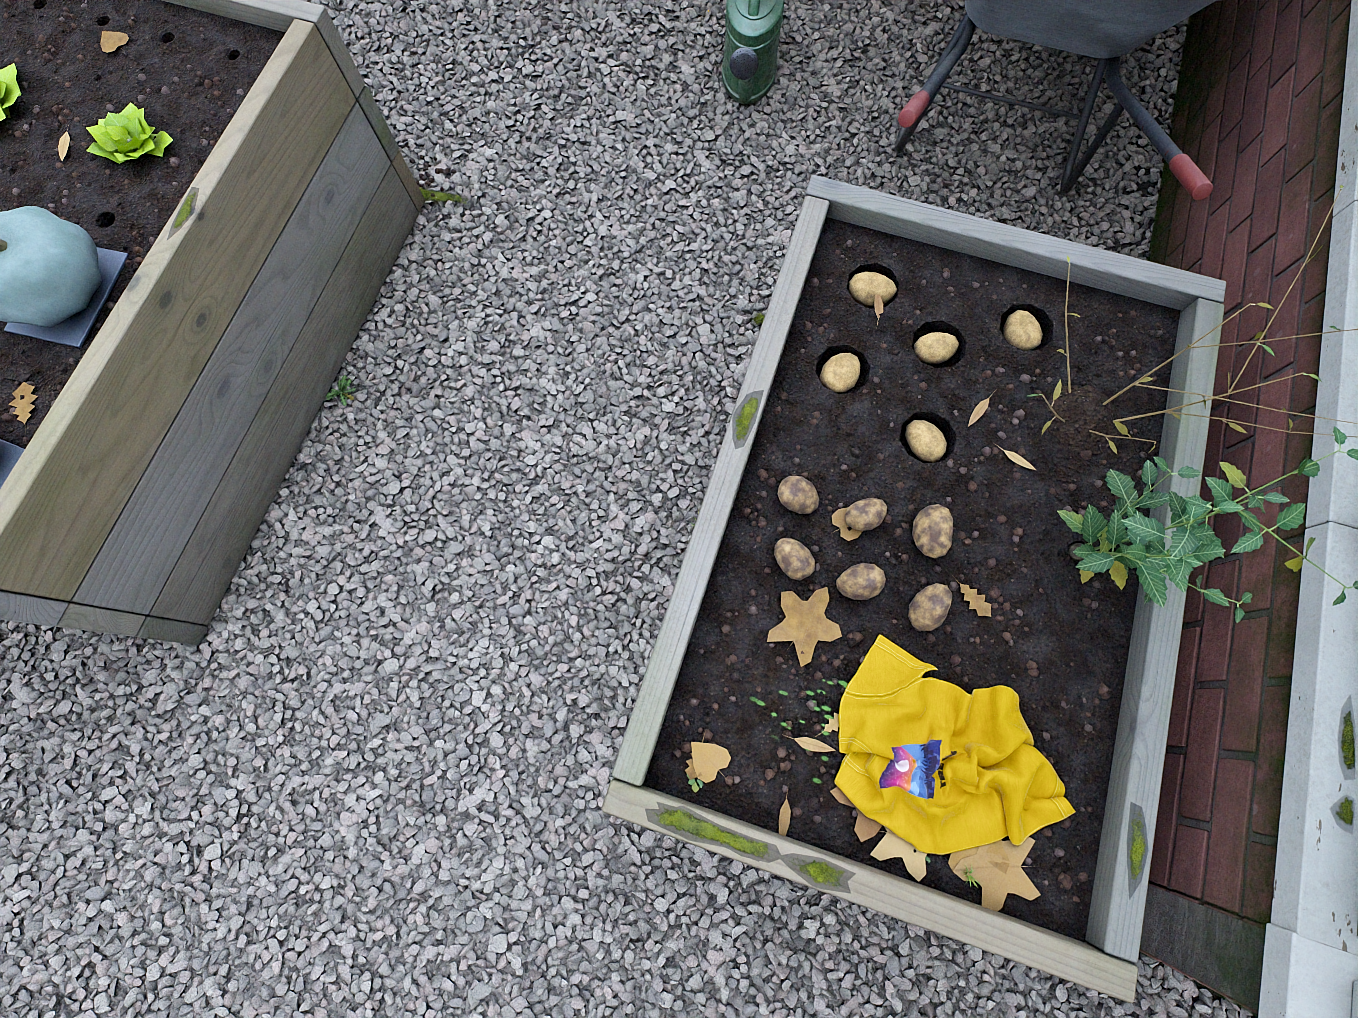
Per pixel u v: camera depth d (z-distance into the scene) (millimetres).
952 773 993
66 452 1160
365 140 1624
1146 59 2053
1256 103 1557
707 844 961
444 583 1646
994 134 1973
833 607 1096
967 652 1078
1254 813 982
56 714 1565
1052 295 1241
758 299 1847
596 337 1822
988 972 1406
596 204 1933
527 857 1474
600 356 1797
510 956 1418
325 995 1414
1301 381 1153
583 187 1943
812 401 1189
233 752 1541
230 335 1416
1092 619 1084
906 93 2031
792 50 2072
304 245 1538
